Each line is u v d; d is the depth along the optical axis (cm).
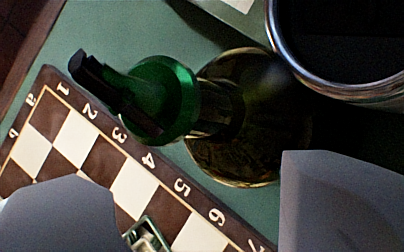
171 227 45.4
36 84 53.1
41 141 52.5
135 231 46.6
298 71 24.1
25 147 53.4
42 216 11.6
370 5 24.2
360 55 24.7
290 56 24.6
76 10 53.2
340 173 13.1
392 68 24.0
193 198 44.6
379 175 12.9
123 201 47.8
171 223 45.4
